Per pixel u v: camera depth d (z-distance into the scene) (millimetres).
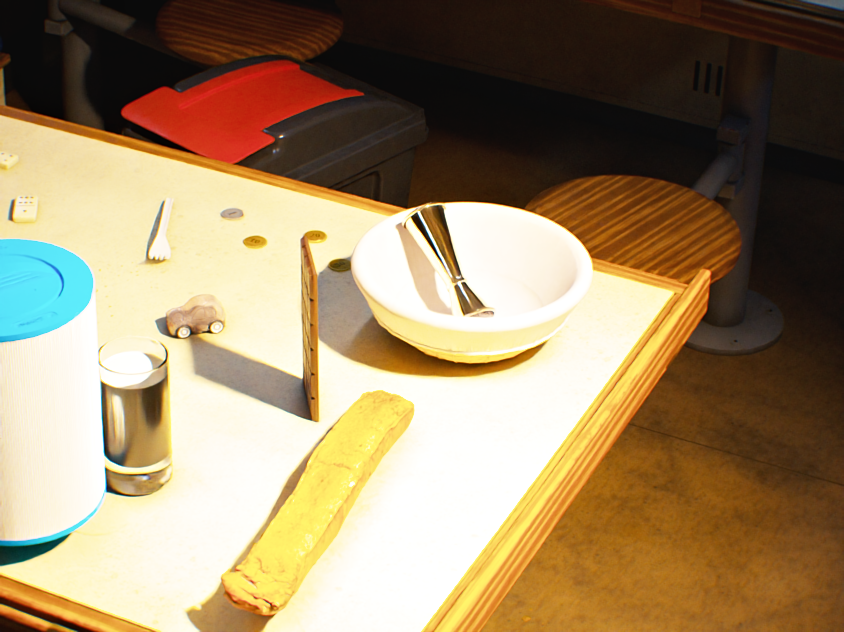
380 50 4368
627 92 4143
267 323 2193
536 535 1905
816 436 3367
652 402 3434
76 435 1814
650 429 3371
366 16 4319
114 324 2184
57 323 1744
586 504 3206
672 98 4106
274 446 2017
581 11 4103
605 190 3073
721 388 3472
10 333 1728
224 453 2005
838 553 3120
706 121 4098
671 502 3215
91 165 2462
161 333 2172
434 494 1962
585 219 3003
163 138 3110
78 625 1800
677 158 4124
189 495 1950
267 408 2068
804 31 2895
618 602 3017
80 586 1837
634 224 2998
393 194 3298
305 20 3524
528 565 3082
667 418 3398
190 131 3076
